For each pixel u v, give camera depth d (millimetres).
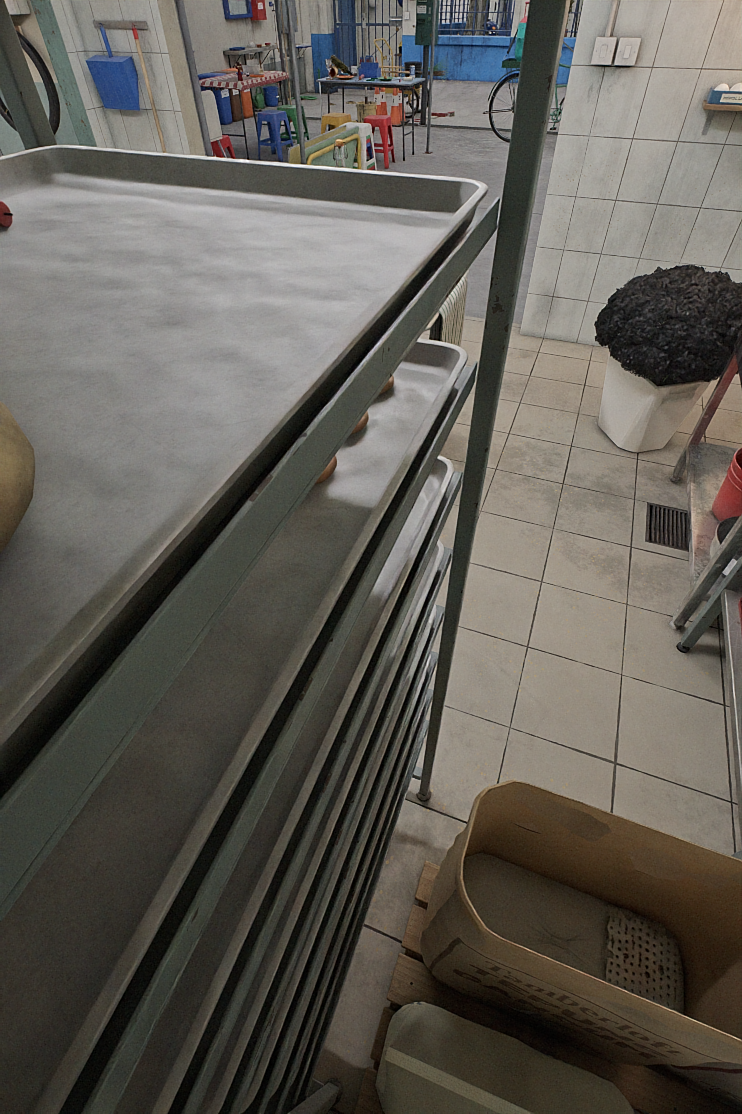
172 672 150
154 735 273
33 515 189
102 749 129
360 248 381
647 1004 532
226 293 326
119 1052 179
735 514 1798
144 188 498
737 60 2217
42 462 210
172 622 143
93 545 179
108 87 3096
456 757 1500
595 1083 678
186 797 252
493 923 858
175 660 149
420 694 881
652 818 1388
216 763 263
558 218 2824
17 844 111
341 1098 1041
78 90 3090
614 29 2279
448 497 608
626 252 2822
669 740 1531
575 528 2130
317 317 302
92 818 246
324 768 397
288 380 253
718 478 2029
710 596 1640
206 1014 281
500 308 470
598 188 2676
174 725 277
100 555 176
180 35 2979
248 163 462
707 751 1508
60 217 436
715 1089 923
